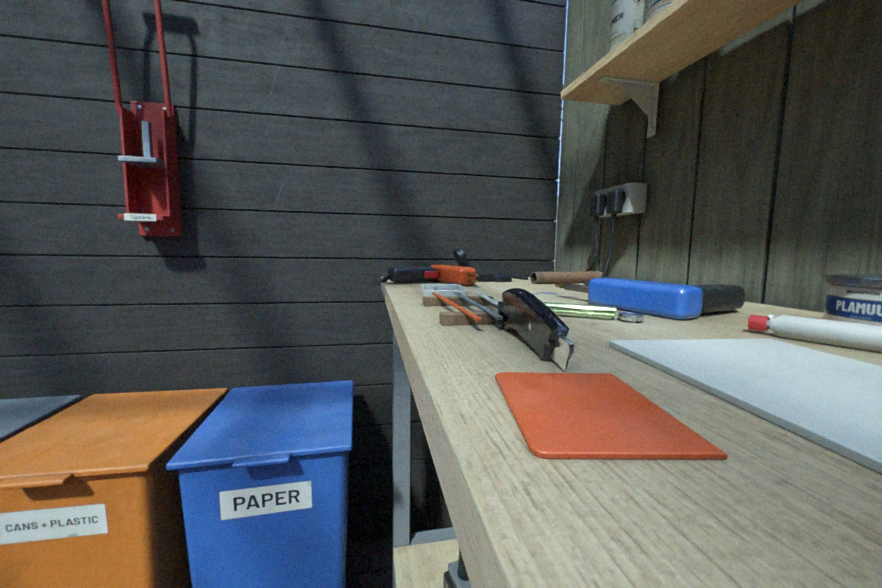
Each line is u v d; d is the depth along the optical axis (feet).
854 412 0.562
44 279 3.164
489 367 0.797
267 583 2.474
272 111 3.373
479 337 1.067
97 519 2.203
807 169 1.733
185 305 3.402
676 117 2.469
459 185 3.785
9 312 3.139
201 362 3.480
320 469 2.450
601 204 2.920
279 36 3.320
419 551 3.231
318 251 3.582
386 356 3.824
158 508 2.345
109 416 2.782
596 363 0.839
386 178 3.635
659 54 2.200
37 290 3.162
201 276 3.402
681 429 0.512
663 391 0.677
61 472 2.103
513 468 0.431
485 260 3.987
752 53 1.976
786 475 0.426
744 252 2.022
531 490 0.392
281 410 2.932
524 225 3.971
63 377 3.269
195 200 3.326
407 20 3.519
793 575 0.294
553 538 0.327
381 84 3.534
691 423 0.552
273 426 2.671
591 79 2.536
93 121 3.113
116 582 2.275
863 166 1.537
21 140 3.030
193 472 2.266
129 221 3.242
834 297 1.217
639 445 0.468
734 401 0.619
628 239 2.924
